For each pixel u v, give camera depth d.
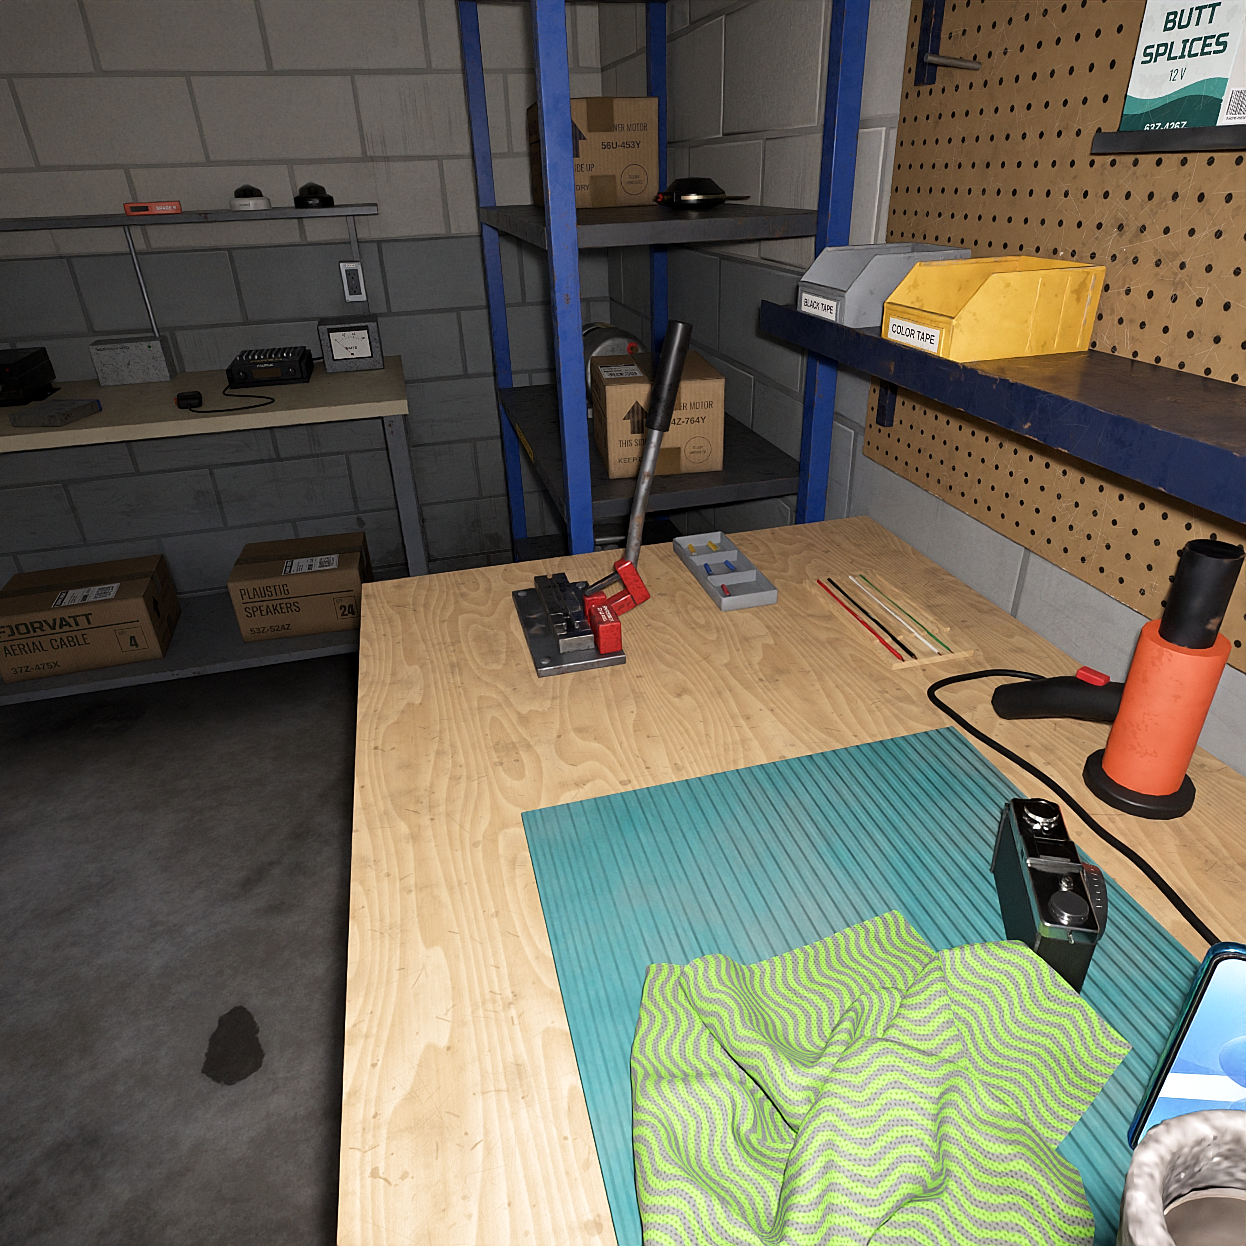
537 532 2.940
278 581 2.353
